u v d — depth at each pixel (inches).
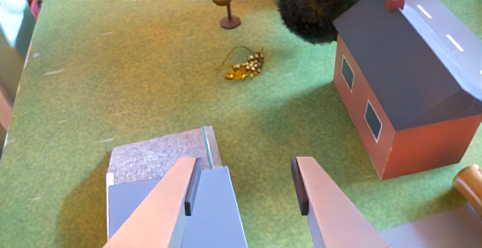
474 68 12.52
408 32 9.11
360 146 10.78
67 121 12.38
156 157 10.46
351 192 9.85
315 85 12.52
